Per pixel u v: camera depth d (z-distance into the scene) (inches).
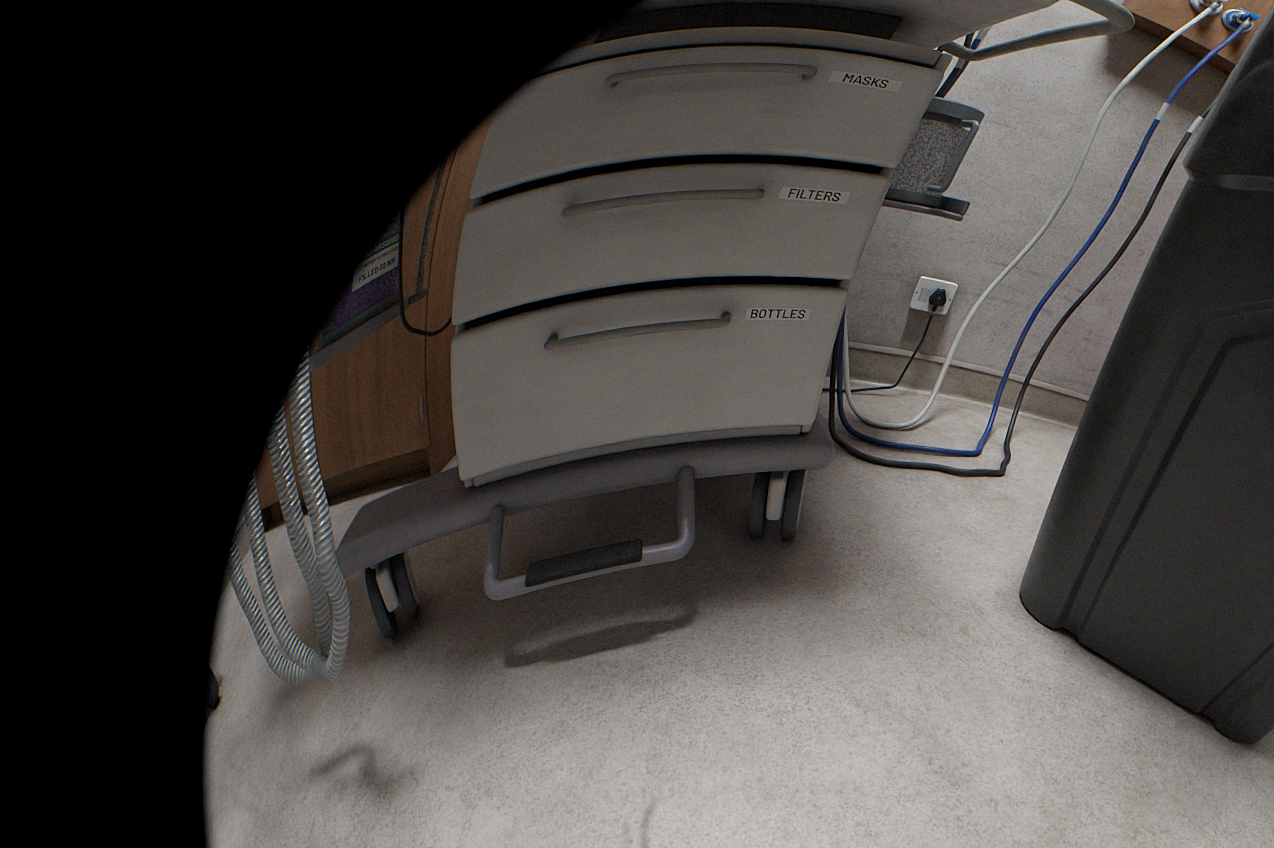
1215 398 20.12
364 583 10.90
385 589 9.81
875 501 34.30
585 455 15.47
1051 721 29.51
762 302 14.93
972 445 44.84
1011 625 32.53
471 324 6.21
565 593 19.80
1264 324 17.09
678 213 9.03
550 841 14.61
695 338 14.42
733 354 16.22
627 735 18.52
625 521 23.96
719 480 29.23
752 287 14.10
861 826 21.72
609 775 17.29
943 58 8.05
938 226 33.47
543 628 18.29
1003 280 40.34
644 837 16.95
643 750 18.61
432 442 14.44
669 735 19.56
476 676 15.10
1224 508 24.02
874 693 25.64
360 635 10.32
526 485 13.63
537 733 16.11
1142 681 34.71
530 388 10.47
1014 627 32.54
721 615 23.96
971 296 41.03
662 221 8.88
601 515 23.29
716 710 21.27
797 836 20.20
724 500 28.41
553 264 6.95
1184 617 29.61
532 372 10.00
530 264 6.09
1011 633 32.12
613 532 23.16
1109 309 45.59
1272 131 9.72
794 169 10.20
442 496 10.46
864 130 9.92
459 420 8.49
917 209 20.45
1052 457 49.72
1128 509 26.30
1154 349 19.29
